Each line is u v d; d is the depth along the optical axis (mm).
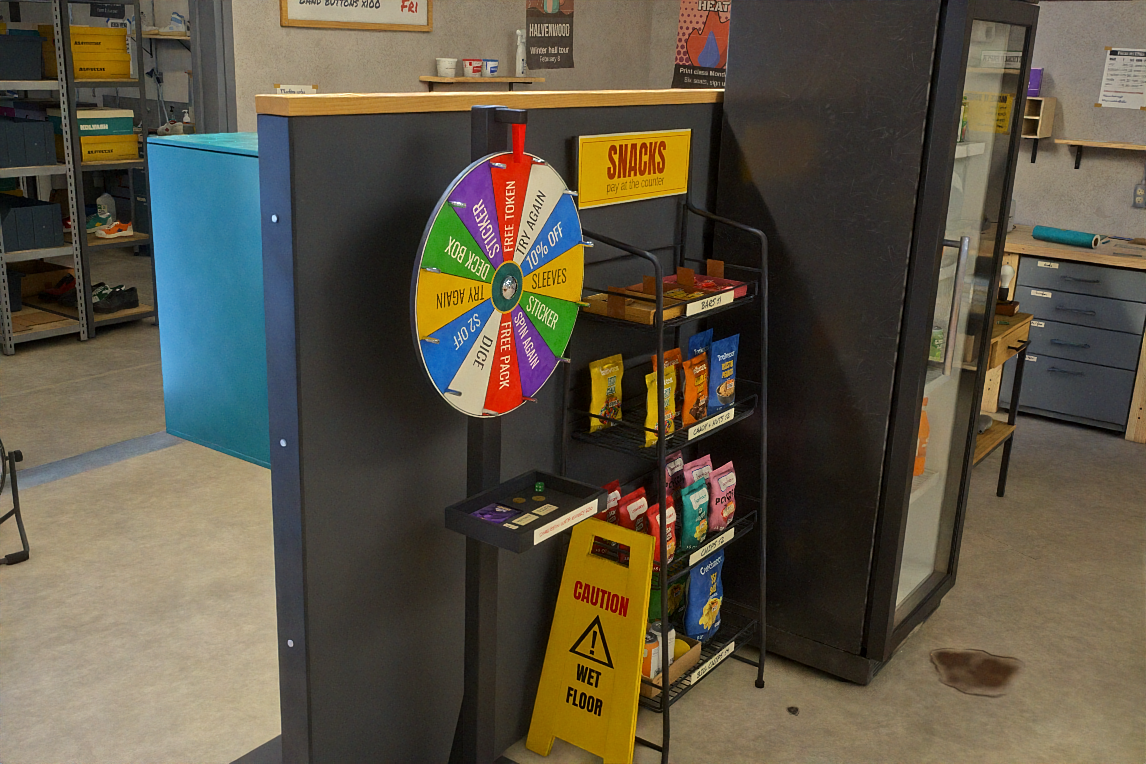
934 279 2755
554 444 2702
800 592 3138
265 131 1899
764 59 2871
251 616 3380
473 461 2201
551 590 2819
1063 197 5873
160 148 2147
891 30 2674
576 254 2259
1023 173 5961
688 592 2932
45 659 3107
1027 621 3541
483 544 2245
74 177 6071
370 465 2197
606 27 6660
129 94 9153
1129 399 5264
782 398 3044
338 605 2202
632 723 2624
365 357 2128
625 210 2752
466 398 2066
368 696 2329
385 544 2279
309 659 2151
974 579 3814
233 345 2145
